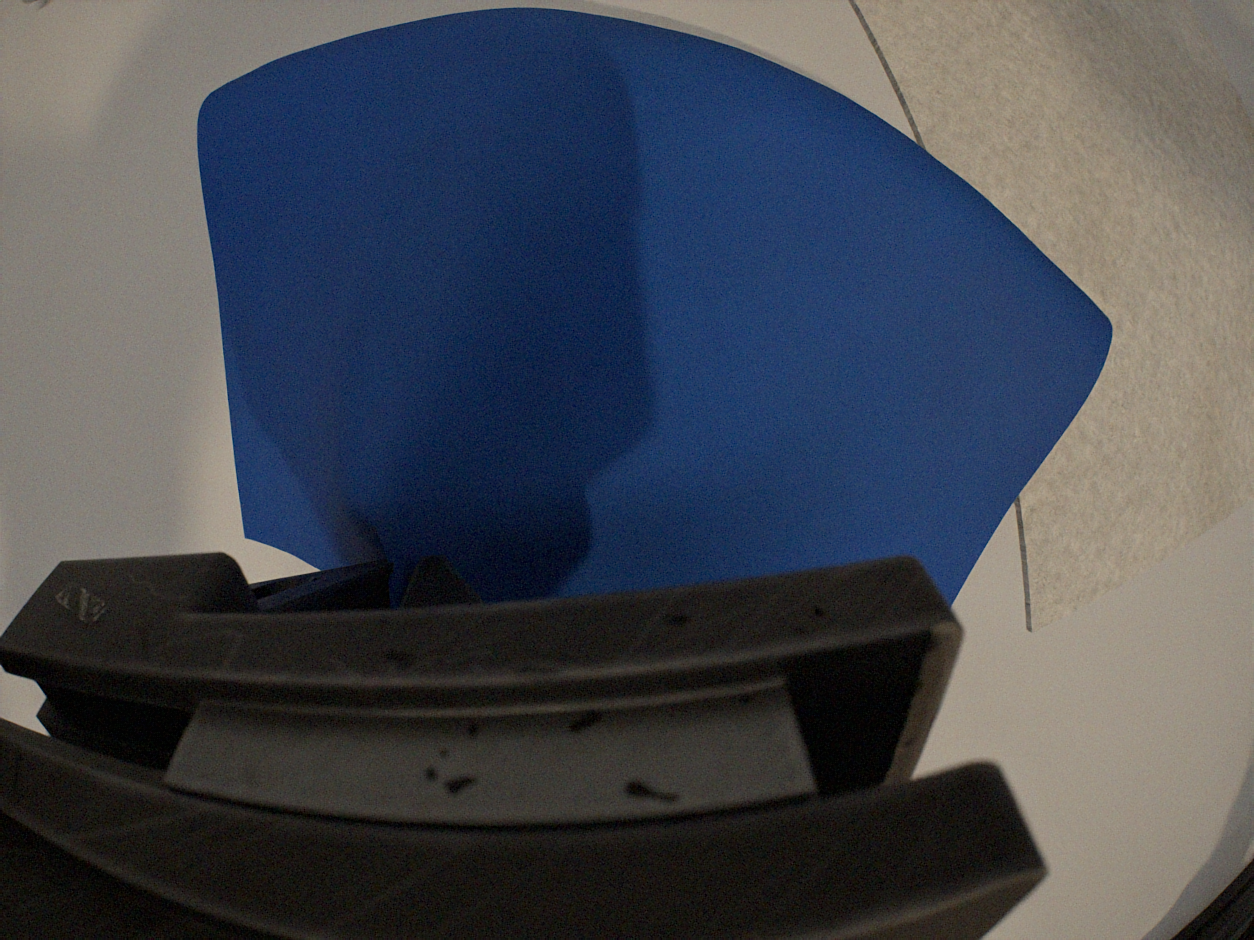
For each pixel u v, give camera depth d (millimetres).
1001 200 158
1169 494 168
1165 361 162
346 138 121
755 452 147
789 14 155
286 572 177
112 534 177
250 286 151
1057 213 157
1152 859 196
